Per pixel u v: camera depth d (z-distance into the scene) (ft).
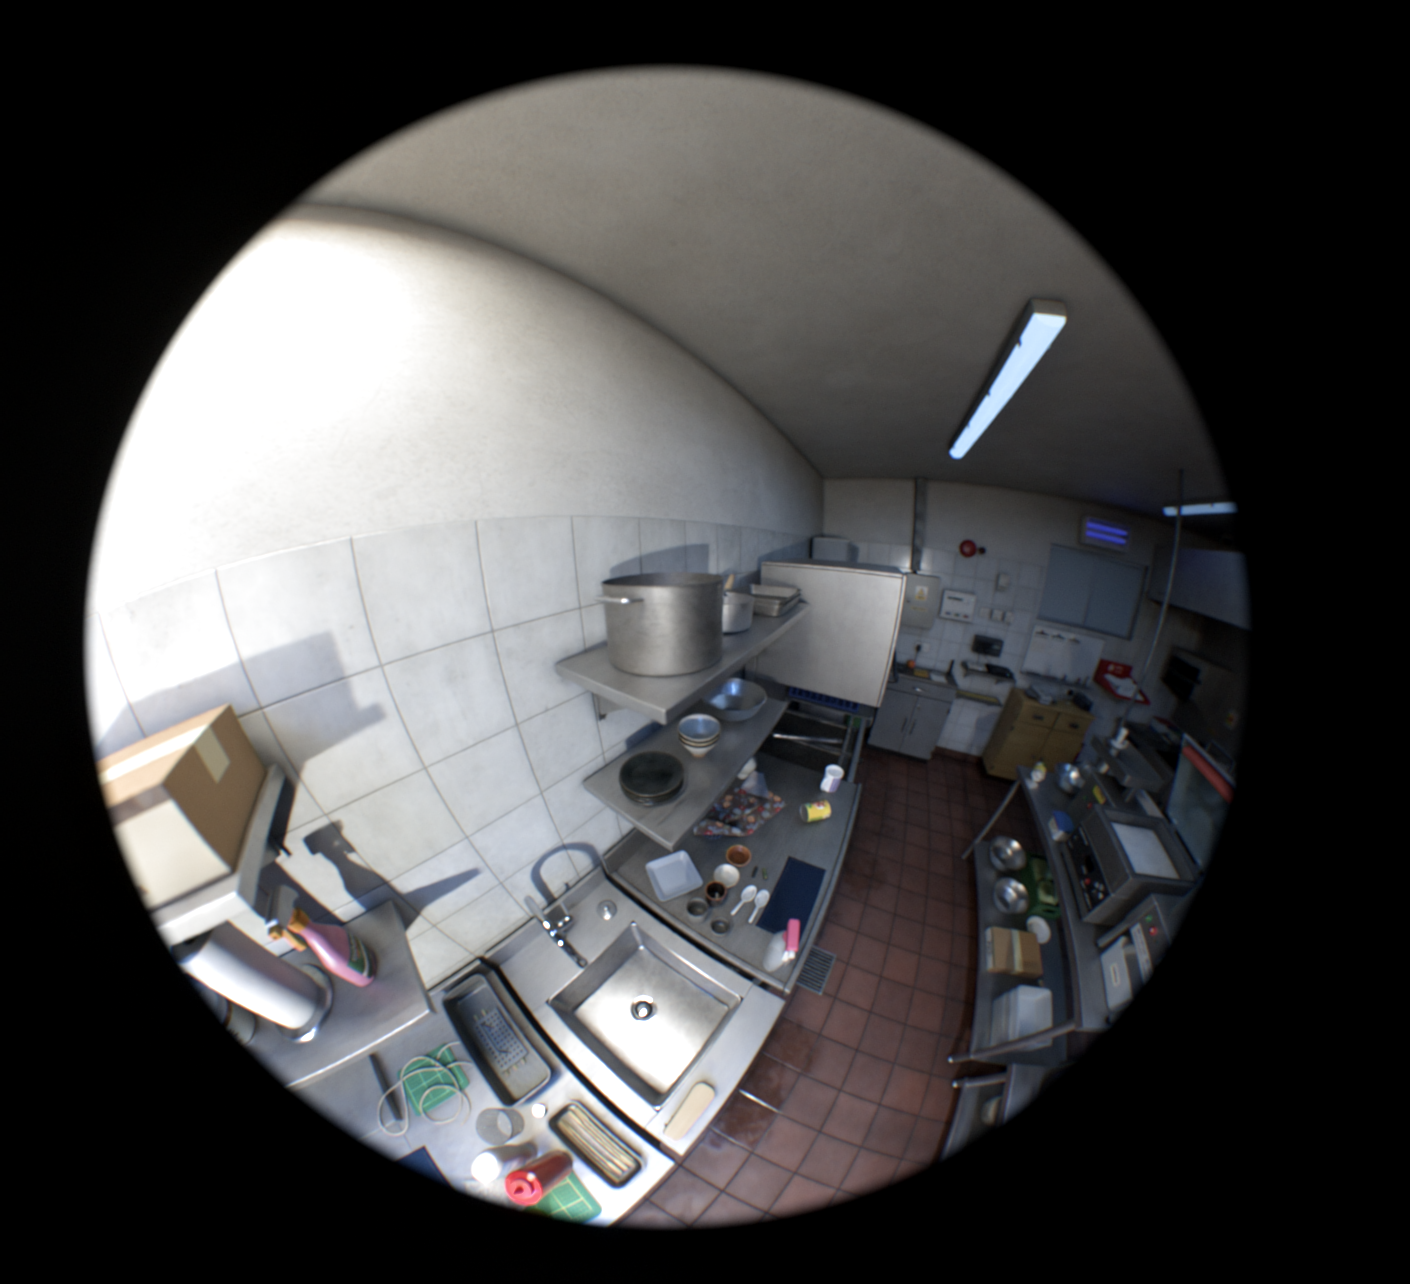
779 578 3.804
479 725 1.571
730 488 3.362
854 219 0.529
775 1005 1.384
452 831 1.447
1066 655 4.117
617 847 2.798
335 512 0.783
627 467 2.084
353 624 0.952
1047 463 2.428
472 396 1.099
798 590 3.486
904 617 7.016
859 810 6.109
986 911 2.432
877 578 2.989
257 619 0.582
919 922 3.148
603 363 1.633
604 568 2.140
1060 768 2.554
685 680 1.633
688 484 2.712
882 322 1.354
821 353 2.033
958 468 4.297
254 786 0.463
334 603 0.865
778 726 5.943
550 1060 0.947
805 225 0.670
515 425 1.346
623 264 1.092
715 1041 1.162
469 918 1.515
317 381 0.502
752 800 3.769
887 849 4.873
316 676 0.828
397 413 0.852
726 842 3.179
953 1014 1.437
